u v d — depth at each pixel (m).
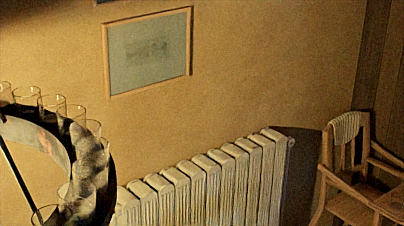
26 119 1.187
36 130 1.131
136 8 1.949
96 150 1.077
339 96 2.956
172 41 2.090
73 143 1.100
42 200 1.988
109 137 2.078
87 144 1.097
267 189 2.590
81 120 1.971
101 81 1.966
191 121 2.321
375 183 3.060
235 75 2.390
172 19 2.053
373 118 2.956
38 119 1.188
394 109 2.841
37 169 1.928
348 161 3.171
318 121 2.915
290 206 3.037
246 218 2.571
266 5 2.357
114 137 2.093
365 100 2.967
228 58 2.326
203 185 2.292
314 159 3.021
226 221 2.483
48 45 1.788
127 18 1.932
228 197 2.426
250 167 2.453
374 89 2.904
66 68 1.859
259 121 2.605
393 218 2.440
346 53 2.855
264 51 2.453
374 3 2.770
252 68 2.443
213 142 2.454
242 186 2.461
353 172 2.929
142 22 1.973
